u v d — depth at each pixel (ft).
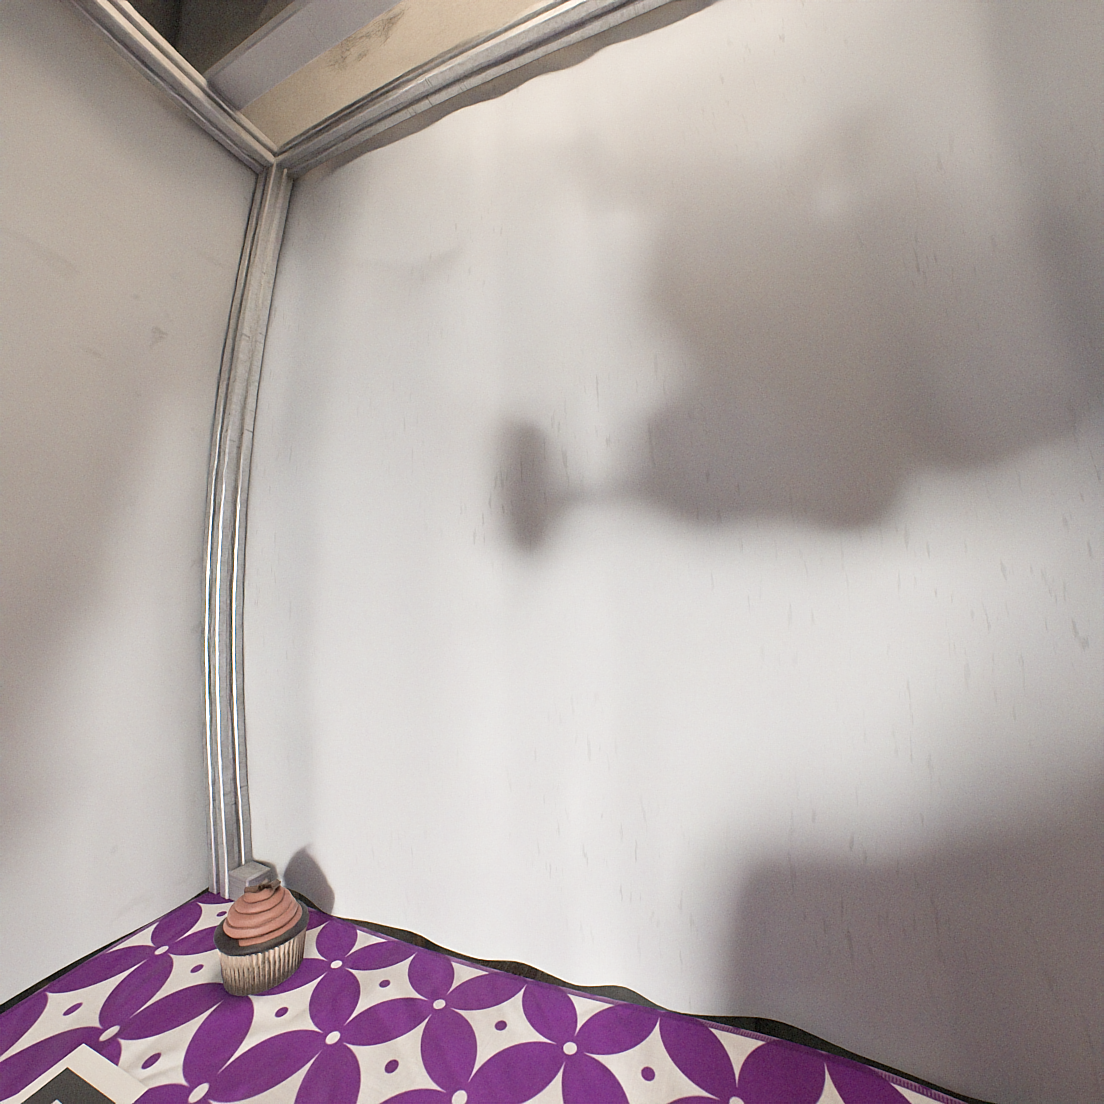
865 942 0.793
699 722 0.976
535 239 1.286
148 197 1.350
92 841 1.093
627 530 1.101
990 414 0.839
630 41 1.265
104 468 1.224
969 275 0.874
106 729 1.154
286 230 1.731
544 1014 0.899
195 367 1.484
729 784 0.944
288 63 1.388
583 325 1.211
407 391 1.390
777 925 0.874
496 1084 0.751
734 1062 0.770
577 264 1.239
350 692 1.327
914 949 0.761
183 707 1.356
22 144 1.088
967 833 0.767
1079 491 0.754
